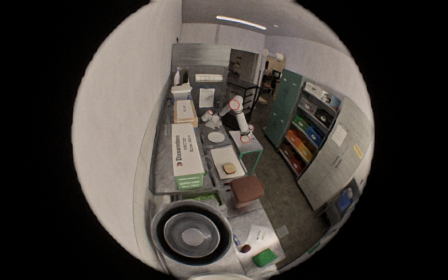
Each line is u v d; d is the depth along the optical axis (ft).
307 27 3.244
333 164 4.287
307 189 5.917
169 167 1.833
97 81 0.372
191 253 0.780
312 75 6.415
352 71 2.773
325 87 5.605
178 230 1.048
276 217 5.236
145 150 1.509
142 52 1.109
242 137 4.875
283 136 8.776
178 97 3.238
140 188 1.069
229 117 10.779
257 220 2.730
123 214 0.533
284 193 6.511
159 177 1.651
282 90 7.980
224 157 4.452
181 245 0.883
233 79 10.427
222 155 4.518
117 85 0.689
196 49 4.465
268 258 1.628
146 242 0.624
